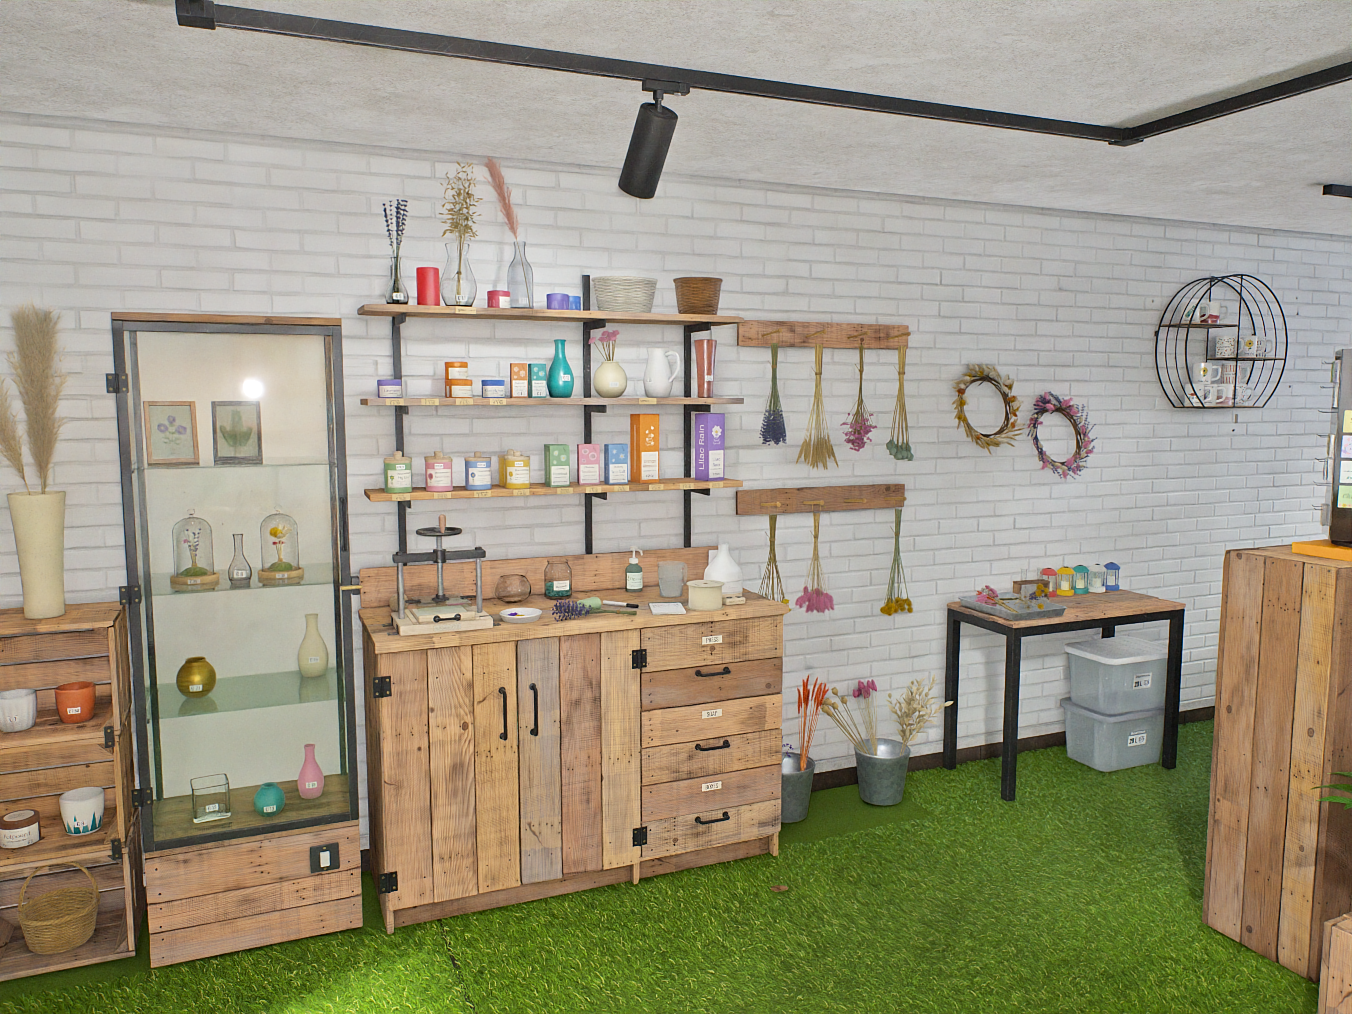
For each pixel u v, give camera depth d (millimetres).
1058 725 4513
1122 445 4514
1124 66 2398
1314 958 2685
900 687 4166
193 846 2766
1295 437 4952
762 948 2893
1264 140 3097
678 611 3181
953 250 4049
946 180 3676
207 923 2809
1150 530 4635
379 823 3009
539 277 3403
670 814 3240
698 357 3511
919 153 3264
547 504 3494
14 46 2260
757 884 3271
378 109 2760
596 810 3136
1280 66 2398
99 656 2980
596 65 2326
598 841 3150
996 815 3792
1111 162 3391
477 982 2726
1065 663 4511
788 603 3914
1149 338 4515
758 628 3298
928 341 4046
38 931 2777
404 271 3231
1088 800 3911
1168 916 3070
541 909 3112
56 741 2695
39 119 2807
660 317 3343
